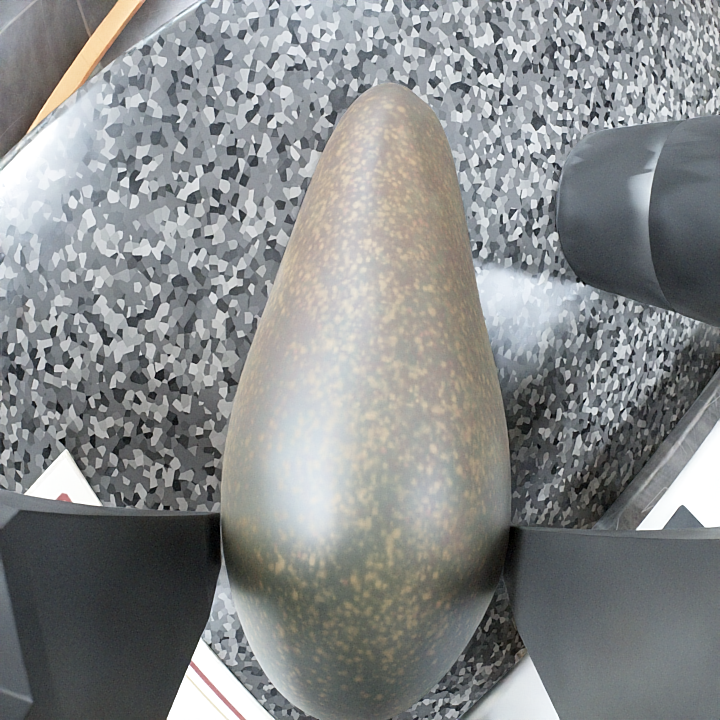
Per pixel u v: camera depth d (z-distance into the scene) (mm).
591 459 207
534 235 187
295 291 119
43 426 132
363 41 159
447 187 138
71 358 135
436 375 108
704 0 215
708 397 224
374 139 131
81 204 133
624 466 214
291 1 150
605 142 175
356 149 131
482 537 105
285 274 125
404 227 121
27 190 126
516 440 192
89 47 717
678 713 64
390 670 98
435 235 125
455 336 114
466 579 102
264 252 154
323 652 96
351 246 118
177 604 95
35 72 849
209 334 150
